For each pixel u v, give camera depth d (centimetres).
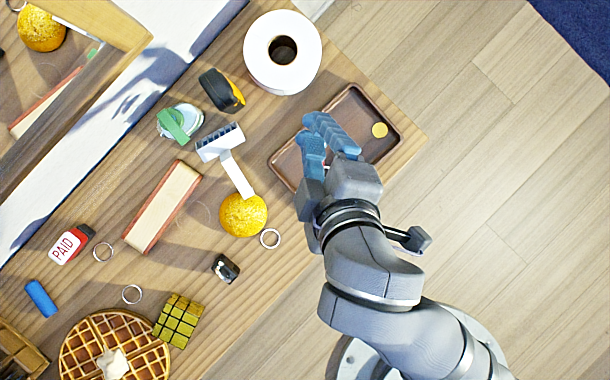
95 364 91.2
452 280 176.5
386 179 91.0
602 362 179.6
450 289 176.8
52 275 91.6
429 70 170.7
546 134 172.9
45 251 91.2
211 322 92.7
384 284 45.0
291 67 79.6
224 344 93.0
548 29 170.1
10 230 80.1
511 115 172.2
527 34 170.1
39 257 91.3
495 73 171.0
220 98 72.3
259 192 90.9
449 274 176.3
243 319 92.7
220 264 86.9
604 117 172.7
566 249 176.1
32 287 89.6
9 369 91.6
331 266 47.8
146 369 92.0
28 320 92.2
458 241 175.4
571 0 168.9
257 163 90.5
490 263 176.2
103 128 78.6
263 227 91.4
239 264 91.9
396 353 48.8
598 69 170.9
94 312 92.2
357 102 89.2
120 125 84.6
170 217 88.8
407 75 170.7
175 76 88.6
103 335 90.8
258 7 88.3
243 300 92.4
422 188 173.8
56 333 92.5
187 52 83.5
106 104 71.4
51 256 84.3
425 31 169.6
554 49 170.6
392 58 170.2
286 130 90.1
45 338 92.5
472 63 170.7
